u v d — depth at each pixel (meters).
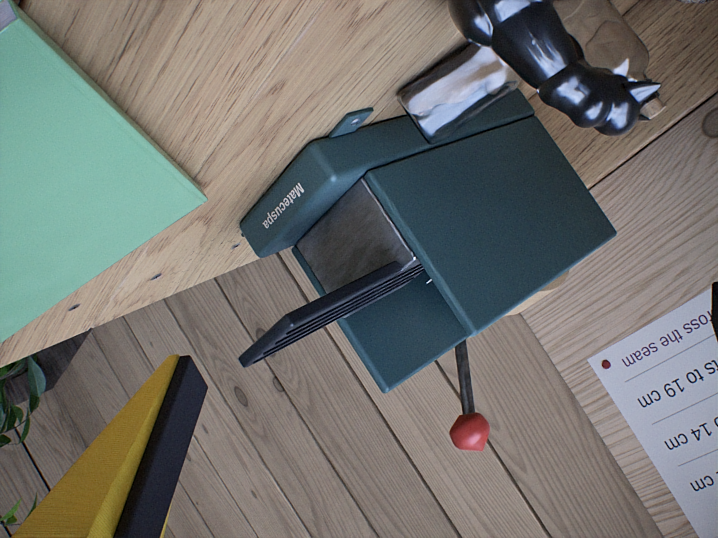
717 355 0.700
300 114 0.422
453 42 0.460
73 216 0.334
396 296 0.580
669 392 0.744
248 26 0.301
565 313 0.797
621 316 0.756
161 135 0.342
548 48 0.356
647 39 0.633
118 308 0.542
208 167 0.411
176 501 1.509
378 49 0.403
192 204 0.414
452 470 0.997
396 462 1.060
